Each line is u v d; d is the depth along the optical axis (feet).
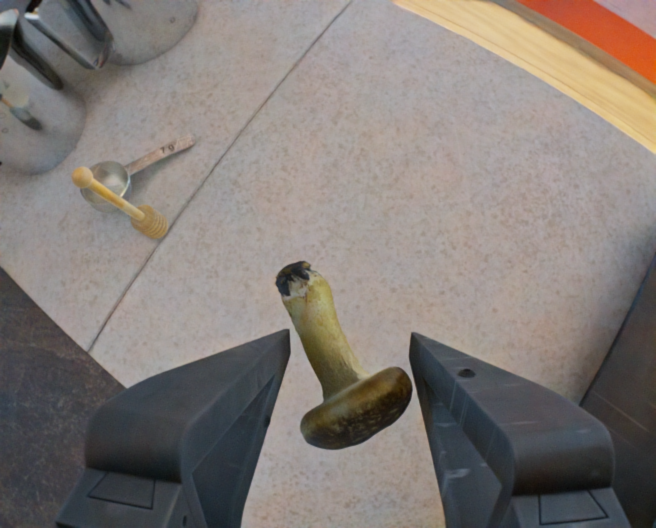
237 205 1.071
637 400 0.797
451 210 1.031
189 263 1.050
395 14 1.159
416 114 1.088
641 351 0.816
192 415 0.244
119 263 1.064
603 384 0.811
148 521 0.198
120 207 0.885
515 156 1.047
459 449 0.346
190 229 1.067
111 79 1.186
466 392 0.289
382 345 0.979
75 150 1.145
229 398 0.293
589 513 0.195
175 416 0.240
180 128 1.129
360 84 1.117
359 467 0.927
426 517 0.893
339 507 0.912
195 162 1.104
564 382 0.930
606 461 0.208
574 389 0.925
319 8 1.181
